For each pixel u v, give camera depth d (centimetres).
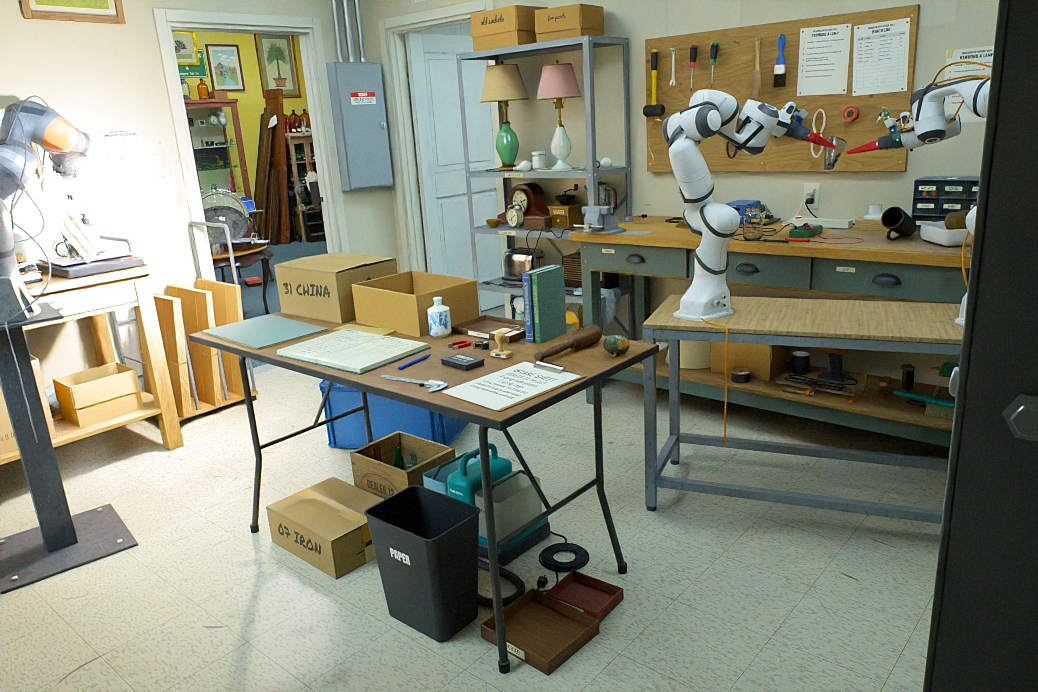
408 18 485.8
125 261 341.4
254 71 993.7
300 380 463.4
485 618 231.4
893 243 289.7
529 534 265.4
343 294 270.9
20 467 362.4
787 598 231.7
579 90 402.4
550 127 437.2
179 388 395.3
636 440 349.4
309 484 326.4
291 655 220.4
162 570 268.1
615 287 428.3
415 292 288.0
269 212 1024.9
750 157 362.1
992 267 18.9
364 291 263.8
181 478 339.9
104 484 338.7
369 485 294.4
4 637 236.4
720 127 268.4
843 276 292.4
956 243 274.4
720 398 354.7
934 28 302.5
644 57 387.7
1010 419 19.4
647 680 202.0
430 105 532.4
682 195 264.1
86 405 345.3
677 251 336.7
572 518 285.5
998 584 20.8
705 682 200.0
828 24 324.8
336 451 358.1
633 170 409.0
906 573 240.0
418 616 224.0
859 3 317.6
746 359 354.6
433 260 554.4
